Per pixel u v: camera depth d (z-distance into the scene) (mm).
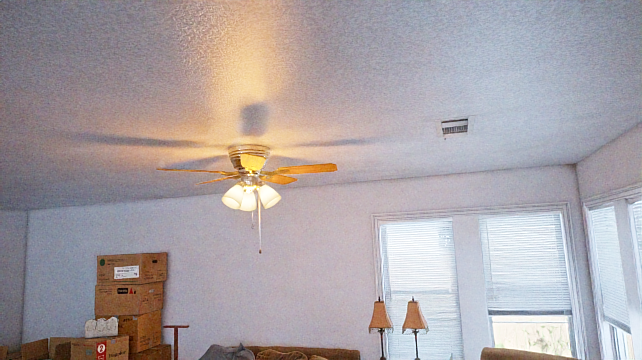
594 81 1825
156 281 4818
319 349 4300
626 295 3005
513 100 2033
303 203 4684
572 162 3928
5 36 1230
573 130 2690
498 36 1371
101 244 5358
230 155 2714
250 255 4783
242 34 1282
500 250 4105
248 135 2446
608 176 3178
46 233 5621
